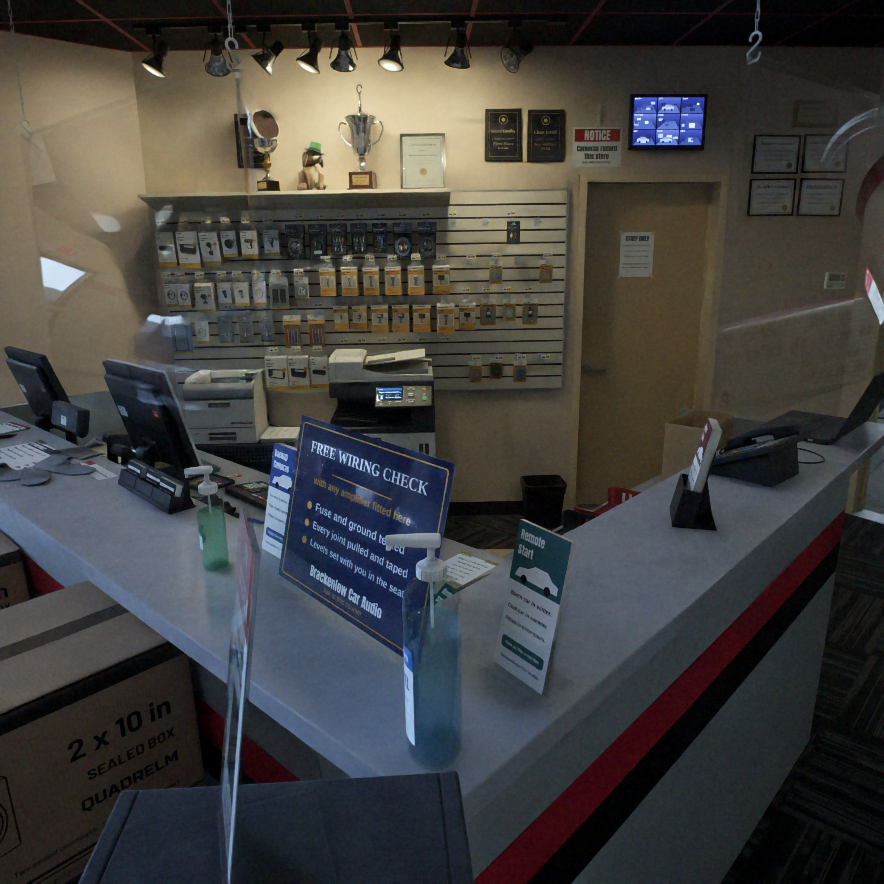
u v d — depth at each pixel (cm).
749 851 214.9
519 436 473.8
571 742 115.9
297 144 422.1
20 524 162.1
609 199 447.8
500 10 347.5
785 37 396.6
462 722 88.9
